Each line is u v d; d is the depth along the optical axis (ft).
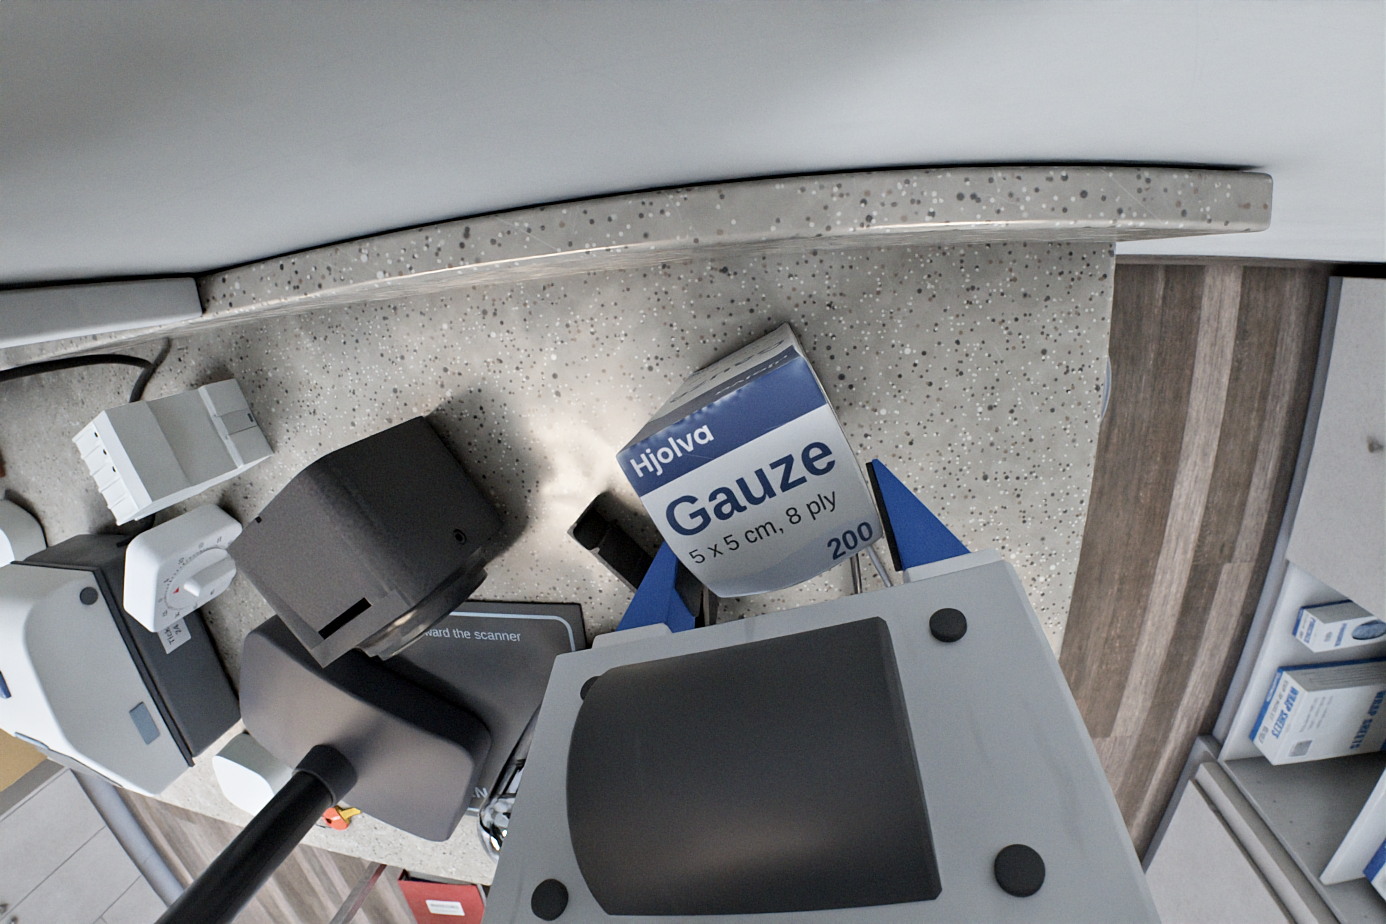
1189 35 0.194
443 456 0.943
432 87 0.238
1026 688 0.248
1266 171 0.457
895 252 0.780
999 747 0.234
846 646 0.247
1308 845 2.937
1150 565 3.795
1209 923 3.431
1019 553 0.896
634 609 0.493
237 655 1.298
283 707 1.134
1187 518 3.636
